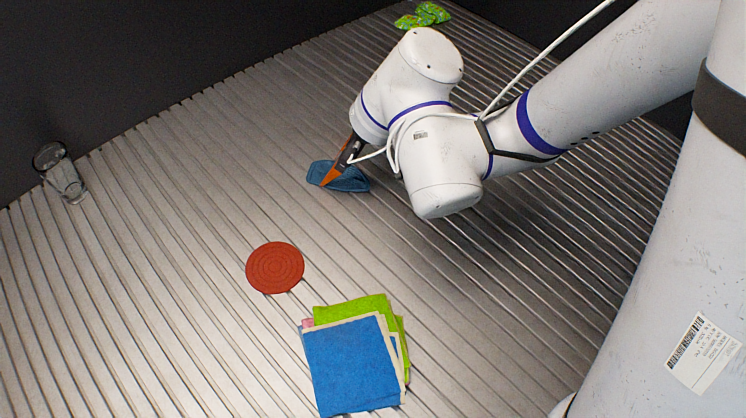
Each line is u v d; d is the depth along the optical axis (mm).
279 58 1127
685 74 297
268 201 843
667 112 1035
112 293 718
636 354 205
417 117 544
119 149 908
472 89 1091
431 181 533
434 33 559
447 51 558
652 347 191
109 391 606
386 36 1218
